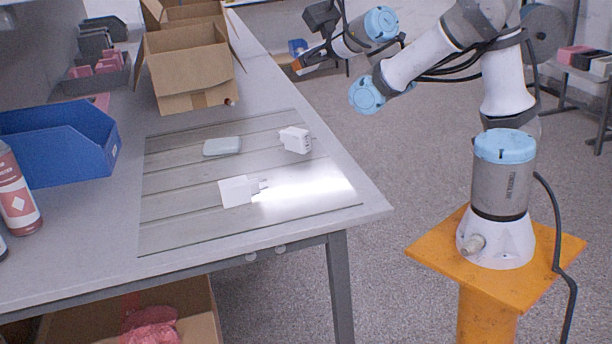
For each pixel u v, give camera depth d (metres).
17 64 1.622
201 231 0.975
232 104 1.580
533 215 2.548
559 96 3.577
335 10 0.999
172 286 1.407
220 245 0.932
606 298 2.004
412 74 0.775
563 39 3.724
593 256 2.231
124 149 1.375
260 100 1.614
